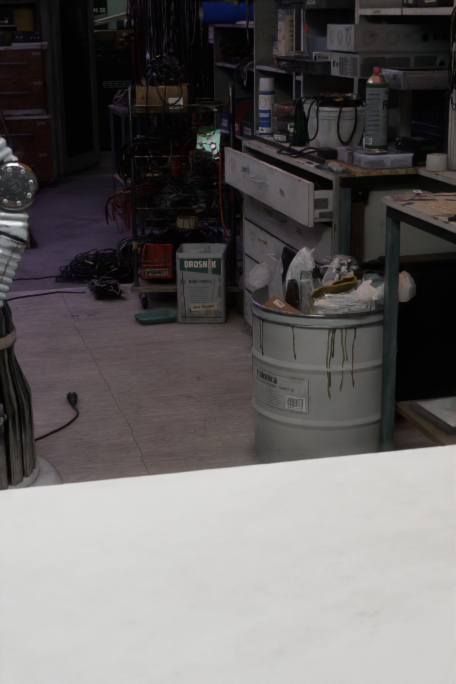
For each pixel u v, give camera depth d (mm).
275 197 3815
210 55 6389
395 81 3504
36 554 817
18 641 704
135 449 3357
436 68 3732
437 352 3548
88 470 3207
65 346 4404
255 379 3201
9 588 769
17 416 2440
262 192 3961
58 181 8732
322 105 3859
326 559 805
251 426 3533
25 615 735
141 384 3943
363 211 3516
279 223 4062
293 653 688
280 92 5531
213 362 4181
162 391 3868
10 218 2171
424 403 3051
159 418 3611
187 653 689
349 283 3164
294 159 3855
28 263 5876
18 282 5477
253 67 5543
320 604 744
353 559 804
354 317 3002
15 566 800
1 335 2387
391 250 2962
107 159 10007
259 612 735
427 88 3468
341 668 671
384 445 3113
